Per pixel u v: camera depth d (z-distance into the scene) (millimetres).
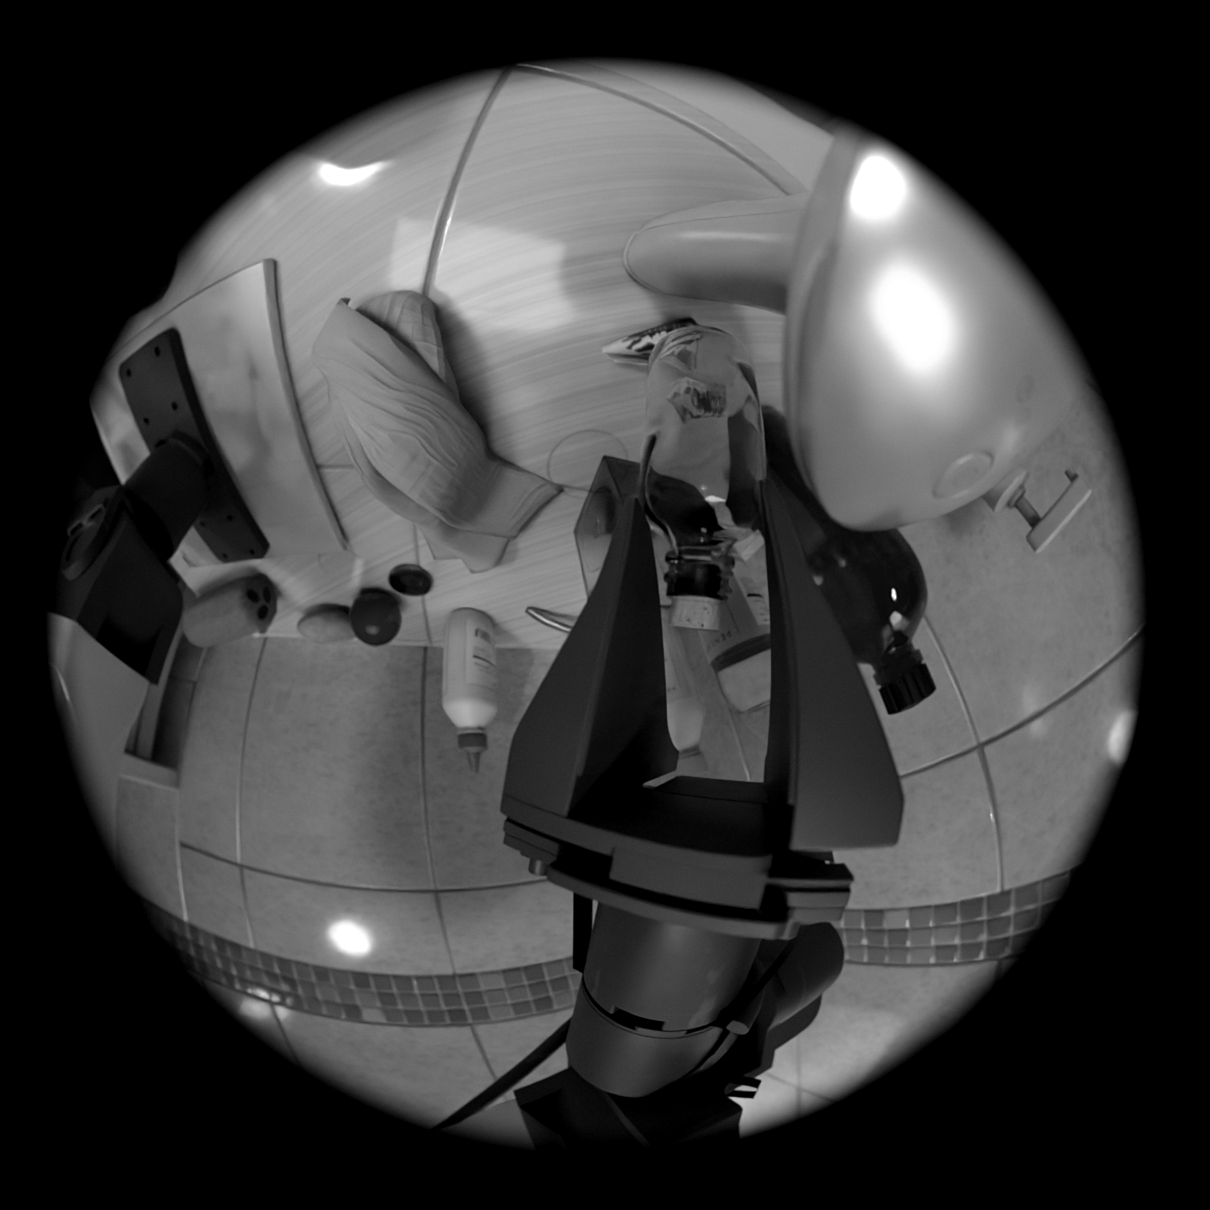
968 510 119
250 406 86
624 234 82
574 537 268
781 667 59
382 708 311
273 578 210
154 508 51
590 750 61
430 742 314
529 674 412
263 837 156
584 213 71
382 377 78
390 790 264
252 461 113
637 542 80
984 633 111
